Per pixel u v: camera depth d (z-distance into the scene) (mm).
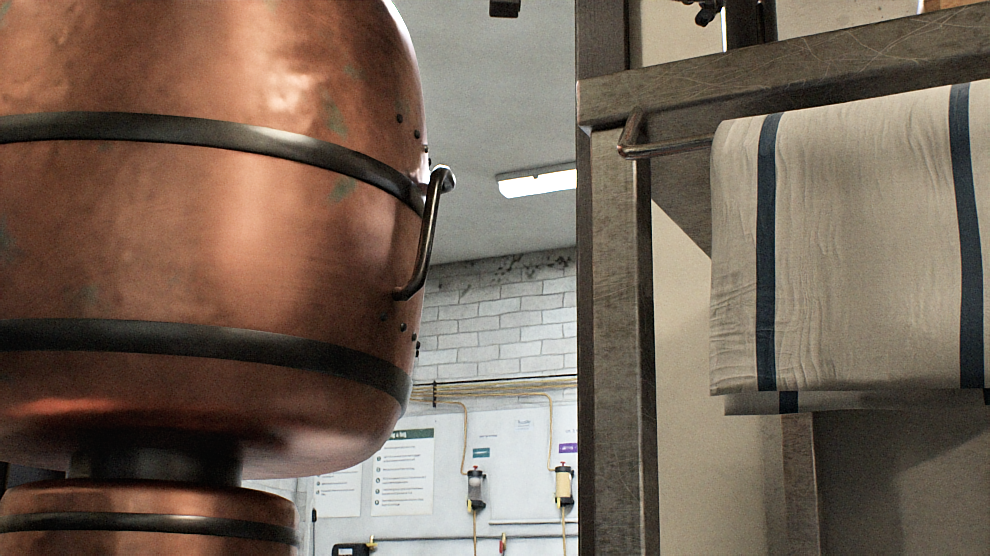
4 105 821
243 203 807
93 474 869
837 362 643
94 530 805
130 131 801
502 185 4998
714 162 695
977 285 610
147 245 786
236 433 819
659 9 1480
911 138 650
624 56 1466
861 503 1215
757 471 1273
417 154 938
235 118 820
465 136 4657
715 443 1301
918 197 641
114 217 788
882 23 729
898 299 627
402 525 5874
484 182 5112
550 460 5625
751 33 1119
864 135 662
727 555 1263
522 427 5734
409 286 874
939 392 645
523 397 5797
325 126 850
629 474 731
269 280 804
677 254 1381
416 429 5982
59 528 809
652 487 740
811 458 1201
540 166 4930
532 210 5426
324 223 833
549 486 5592
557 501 5428
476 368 5953
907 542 1186
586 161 1449
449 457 5862
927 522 1183
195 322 784
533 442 5688
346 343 836
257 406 803
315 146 838
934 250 629
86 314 776
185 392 785
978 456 1179
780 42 756
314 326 818
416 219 923
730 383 659
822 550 1180
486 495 5720
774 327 655
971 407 1194
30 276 783
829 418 1252
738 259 671
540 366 5802
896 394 653
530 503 5610
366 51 899
